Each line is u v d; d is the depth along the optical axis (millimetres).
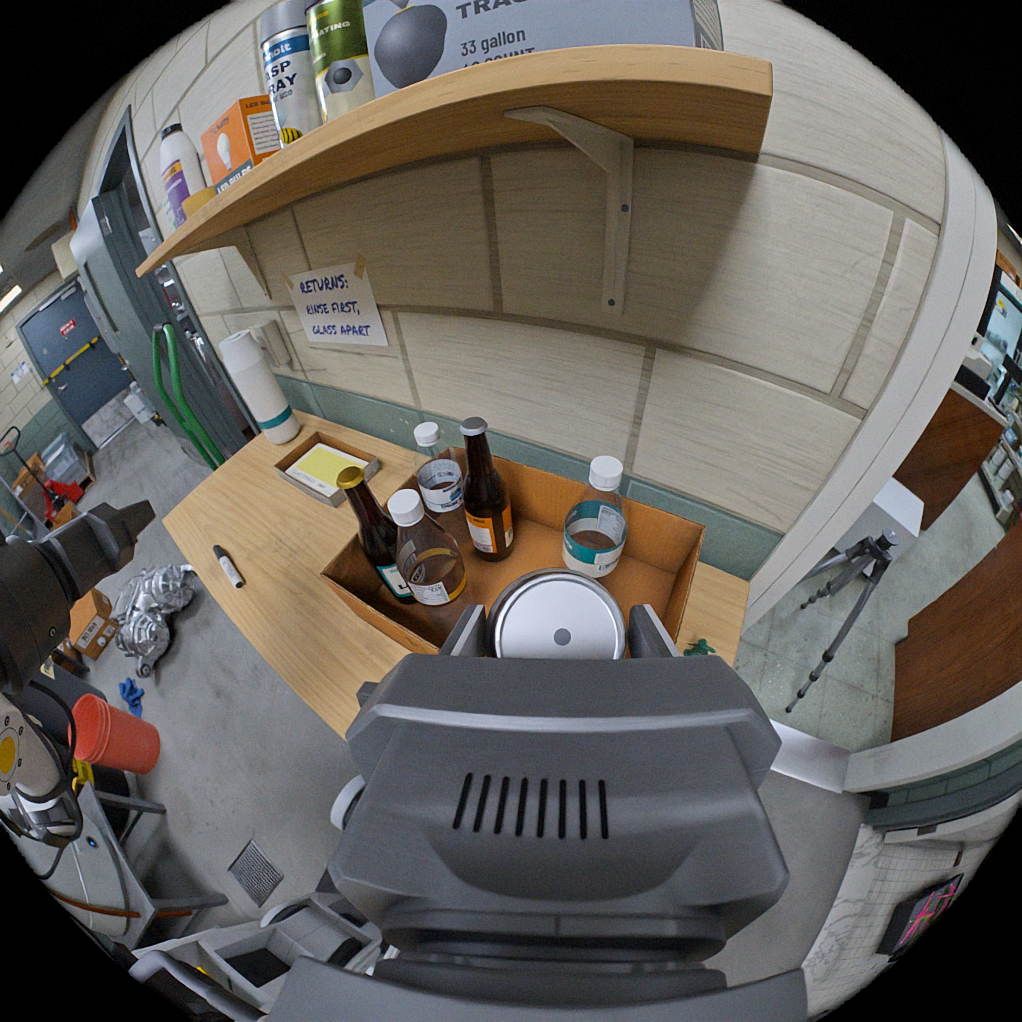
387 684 89
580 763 64
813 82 83
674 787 55
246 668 1334
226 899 693
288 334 701
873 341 210
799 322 246
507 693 83
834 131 109
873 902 453
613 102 102
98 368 2770
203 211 221
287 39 109
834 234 175
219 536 629
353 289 505
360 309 531
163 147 239
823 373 261
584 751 67
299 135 199
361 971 329
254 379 661
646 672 86
